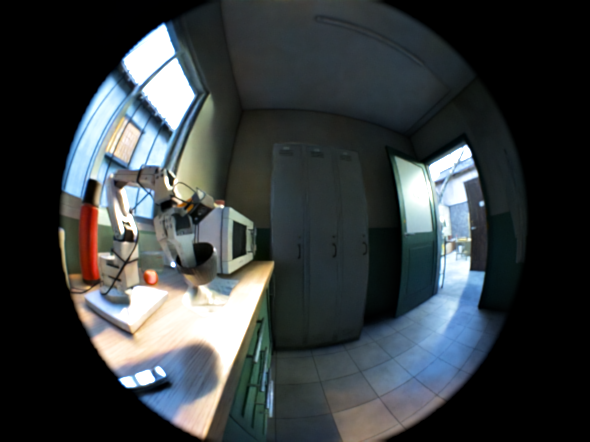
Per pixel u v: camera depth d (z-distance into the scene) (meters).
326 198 1.110
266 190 1.473
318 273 1.031
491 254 0.439
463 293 0.904
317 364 0.736
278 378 0.588
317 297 1.006
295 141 1.579
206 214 0.268
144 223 0.457
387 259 1.485
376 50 0.546
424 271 1.329
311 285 1.015
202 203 0.239
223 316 0.211
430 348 0.472
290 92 1.352
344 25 0.329
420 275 1.307
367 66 0.806
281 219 1.061
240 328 0.182
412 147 1.800
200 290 0.256
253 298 0.318
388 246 1.507
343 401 0.331
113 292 0.083
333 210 1.102
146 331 0.086
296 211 1.077
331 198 1.114
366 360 0.676
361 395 0.342
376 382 0.414
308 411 0.287
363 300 1.028
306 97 1.434
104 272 0.083
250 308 0.262
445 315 0.761
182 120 0.620
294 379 0.583
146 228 0.437
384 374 0.461
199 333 0.141
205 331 0.151
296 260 1.031
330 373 0.618
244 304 0.278
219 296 0.293
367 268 1.066
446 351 0.312
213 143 1.017
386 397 0.245
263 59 0.834
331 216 1.095
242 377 0.182
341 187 1.134
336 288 1.026
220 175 1.262
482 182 0.571
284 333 0.943
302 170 1.125
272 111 1.626
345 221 1.099
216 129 1.013
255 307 0.273
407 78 0.740
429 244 1.404
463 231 3.674
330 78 1.096
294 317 0.970
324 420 0.200
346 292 1.027
